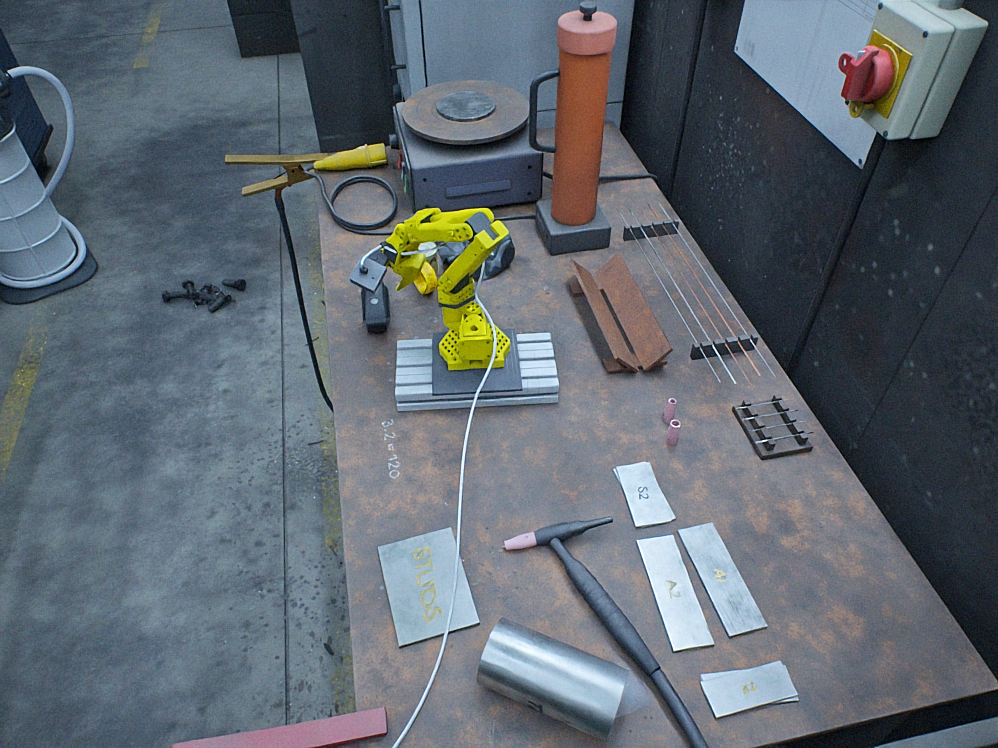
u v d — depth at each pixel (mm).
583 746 795
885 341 1056
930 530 1025
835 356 1180
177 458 2147
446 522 994
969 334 902
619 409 1133
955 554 987
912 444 1035
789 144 1210
